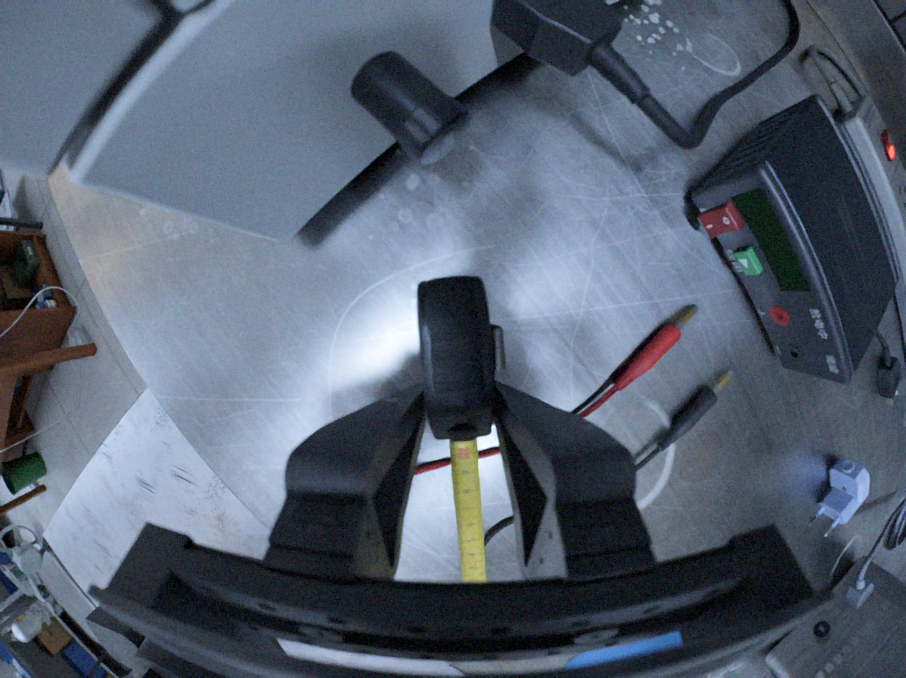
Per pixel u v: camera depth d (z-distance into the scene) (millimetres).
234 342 155
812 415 160
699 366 156
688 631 59
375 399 158
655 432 160
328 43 59
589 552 57
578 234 149
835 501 152
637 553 56
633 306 152
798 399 159
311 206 124
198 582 50
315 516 65
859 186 89
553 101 140
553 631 51
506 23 83
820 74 127
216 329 155
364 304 153
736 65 132
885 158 106
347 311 153
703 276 150
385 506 100
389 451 86
